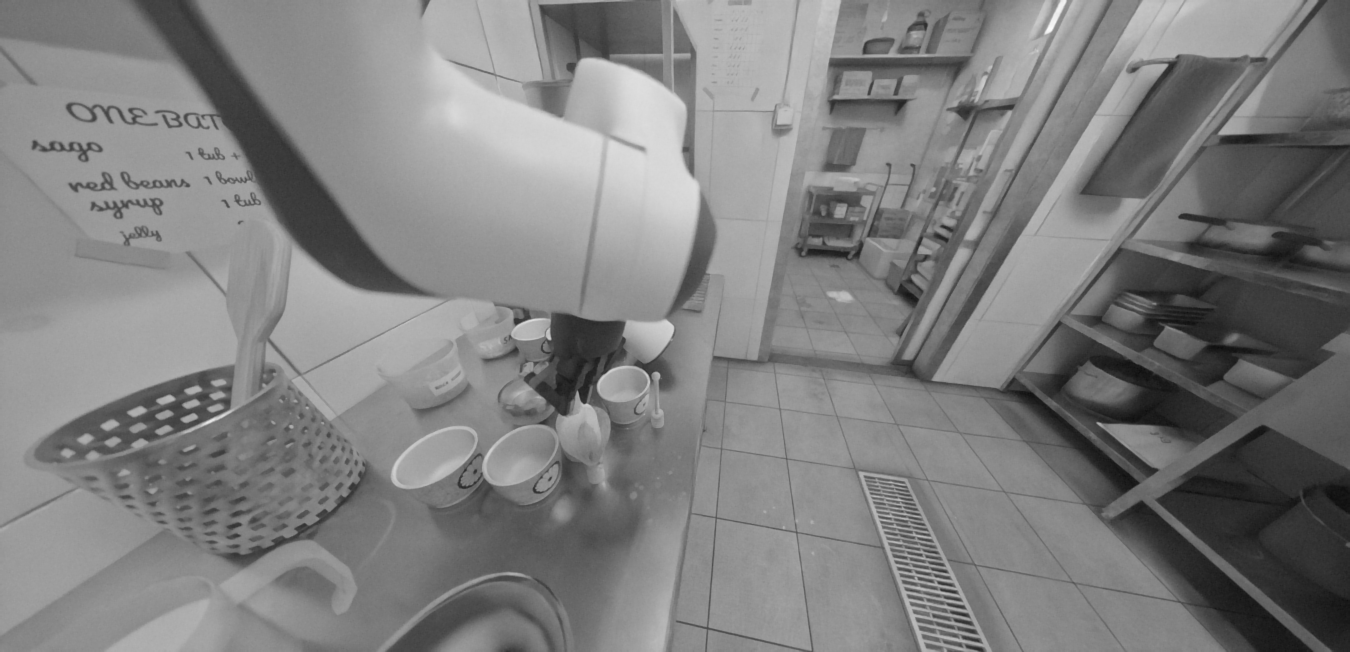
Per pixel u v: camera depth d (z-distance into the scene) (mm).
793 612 877
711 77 1200
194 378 311
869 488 1210
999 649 821
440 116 98
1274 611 768
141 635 204
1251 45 946
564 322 265
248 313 308
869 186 3677
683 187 139
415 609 279
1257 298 1167
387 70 80
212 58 63
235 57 63
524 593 250
